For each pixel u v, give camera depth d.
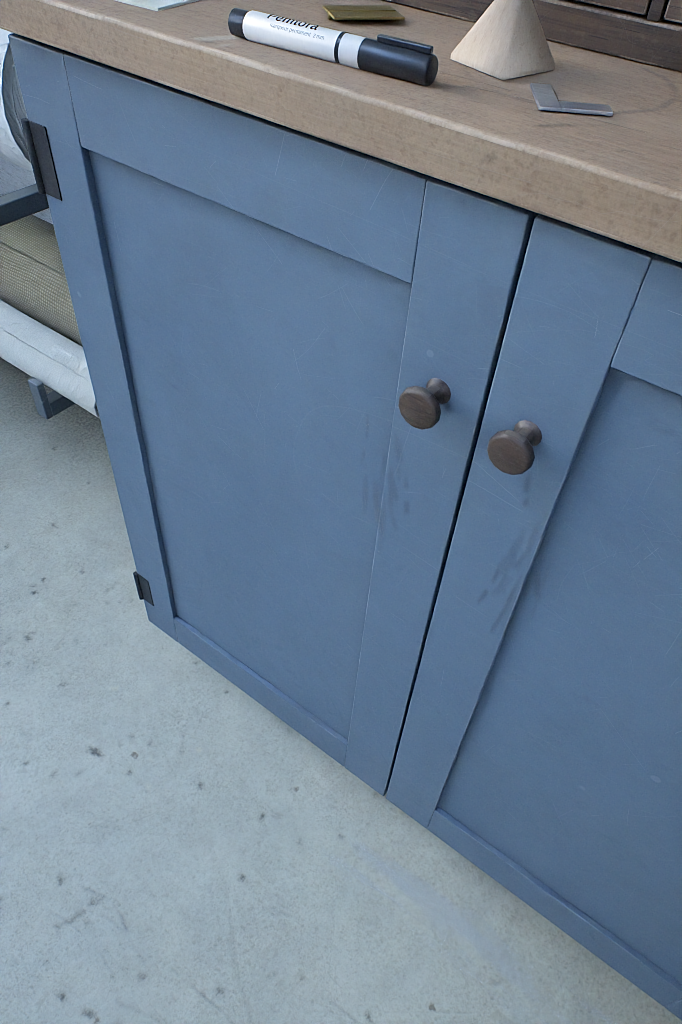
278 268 0.526
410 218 0.427
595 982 0.891
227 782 1.036
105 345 0.724
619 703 0.571
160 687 1.133
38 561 1.289
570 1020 0.863
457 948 0.908
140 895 0.929
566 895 0.810
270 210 0.490
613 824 0.673
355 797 1.032
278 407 0.621
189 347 0.650
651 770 0.594
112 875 0.943
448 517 0.558
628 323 0.383
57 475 1.440
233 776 1.042
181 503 0.837
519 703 0.654
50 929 0.897
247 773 1.047
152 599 1.054
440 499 0.552
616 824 0.670
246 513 0.758
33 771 1.031
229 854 0.969
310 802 1.023
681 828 0.614
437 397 0.480
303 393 0.590
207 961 0.883
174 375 0.692
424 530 0.585
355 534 0.659
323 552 0.710
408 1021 0.853
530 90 0.413
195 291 0.600
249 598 0.871
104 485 1.428
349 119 0.403
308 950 0.897
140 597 1.067
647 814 0.632
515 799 0.757
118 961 0.878
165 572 0.971
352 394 0.555
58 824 0.983
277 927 0.913
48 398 1.104
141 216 0.587
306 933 0.910
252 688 1.015
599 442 0.444
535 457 0.472
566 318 0.403
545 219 0.380
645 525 0.459
